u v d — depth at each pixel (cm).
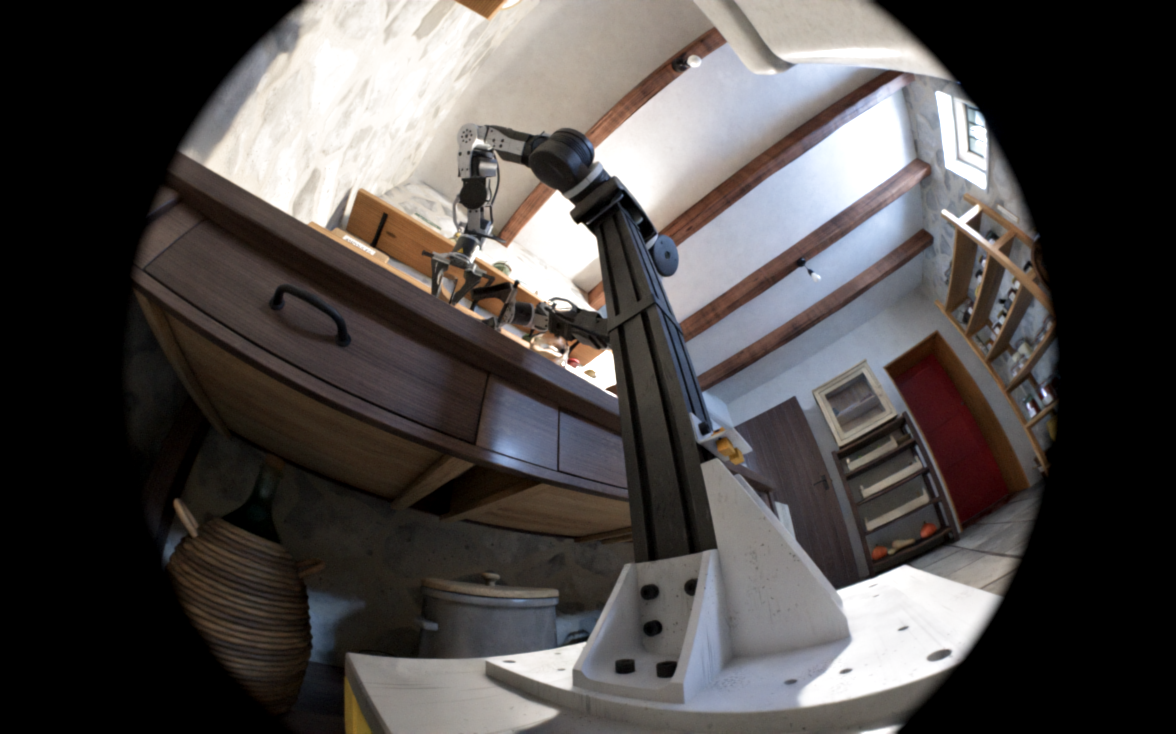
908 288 200.9
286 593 19.7
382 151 81.5
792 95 99.8
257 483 40.2
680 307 233.6
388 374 29.8
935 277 161.7
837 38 5.4
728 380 315.4
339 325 24.8
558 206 166.4
